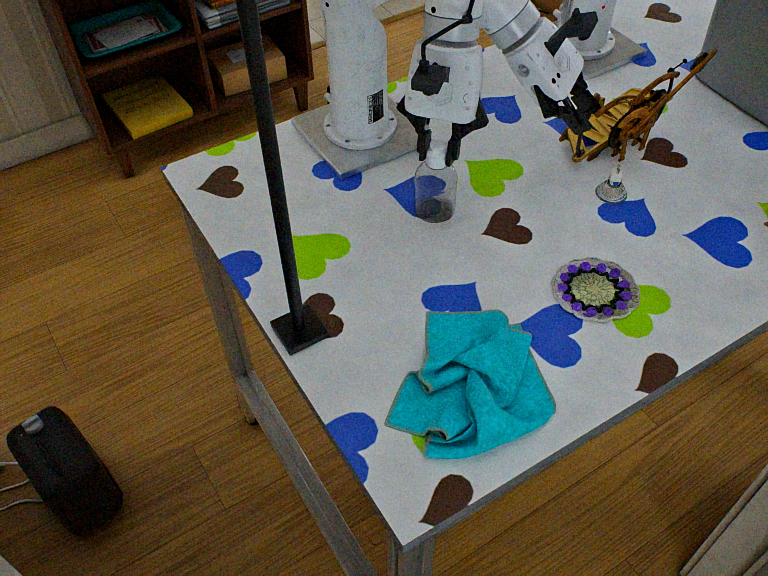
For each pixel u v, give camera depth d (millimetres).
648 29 1501
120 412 1849
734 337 996
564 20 1395
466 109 1009
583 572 1579
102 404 1865
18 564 1604
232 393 1882
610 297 1038
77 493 1514
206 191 1199
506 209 1163
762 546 1288
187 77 2522
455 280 1068
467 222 1145
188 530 1649
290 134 1292
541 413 919
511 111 1328
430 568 966
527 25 1043
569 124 1131
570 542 1621
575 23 1015
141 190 2387
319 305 1041
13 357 1963
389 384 954
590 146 1261
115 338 2000
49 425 1573
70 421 1606
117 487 1642
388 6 3120
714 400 1851
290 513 1673
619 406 929
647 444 1774
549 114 1086
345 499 1693
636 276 1069
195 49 2284
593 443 1777
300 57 2545
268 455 1767
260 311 1035
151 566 1598
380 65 1156
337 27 1092
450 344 977
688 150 1251
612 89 1368
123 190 2388
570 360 975
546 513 1665
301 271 1083
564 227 1136
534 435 904
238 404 1860
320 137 1264
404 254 1103
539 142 1270
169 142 2545
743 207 1160
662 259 1090
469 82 988
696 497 1685
